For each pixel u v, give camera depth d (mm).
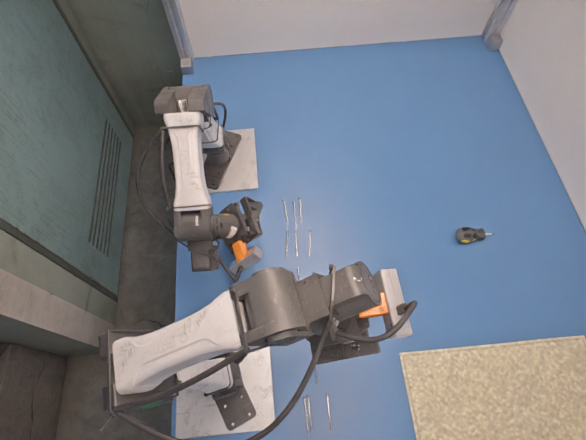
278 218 1089
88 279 1618
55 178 1444
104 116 1929
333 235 1064
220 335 428
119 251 1963
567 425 852
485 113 1244
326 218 1087
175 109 757
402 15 1300
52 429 1617
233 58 1368
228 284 1007
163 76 2045
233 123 1240
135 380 463
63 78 1566
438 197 1112
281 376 908
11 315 1146
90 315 1612
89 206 1688
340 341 550
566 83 1079
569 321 954
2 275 1124
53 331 1346
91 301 1631
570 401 873
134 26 1777
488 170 1150
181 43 1279
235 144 1181
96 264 1705
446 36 1393
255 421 860
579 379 893
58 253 1419
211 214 772
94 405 1688
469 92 1284
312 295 456
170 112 718
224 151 1051
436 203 1103
